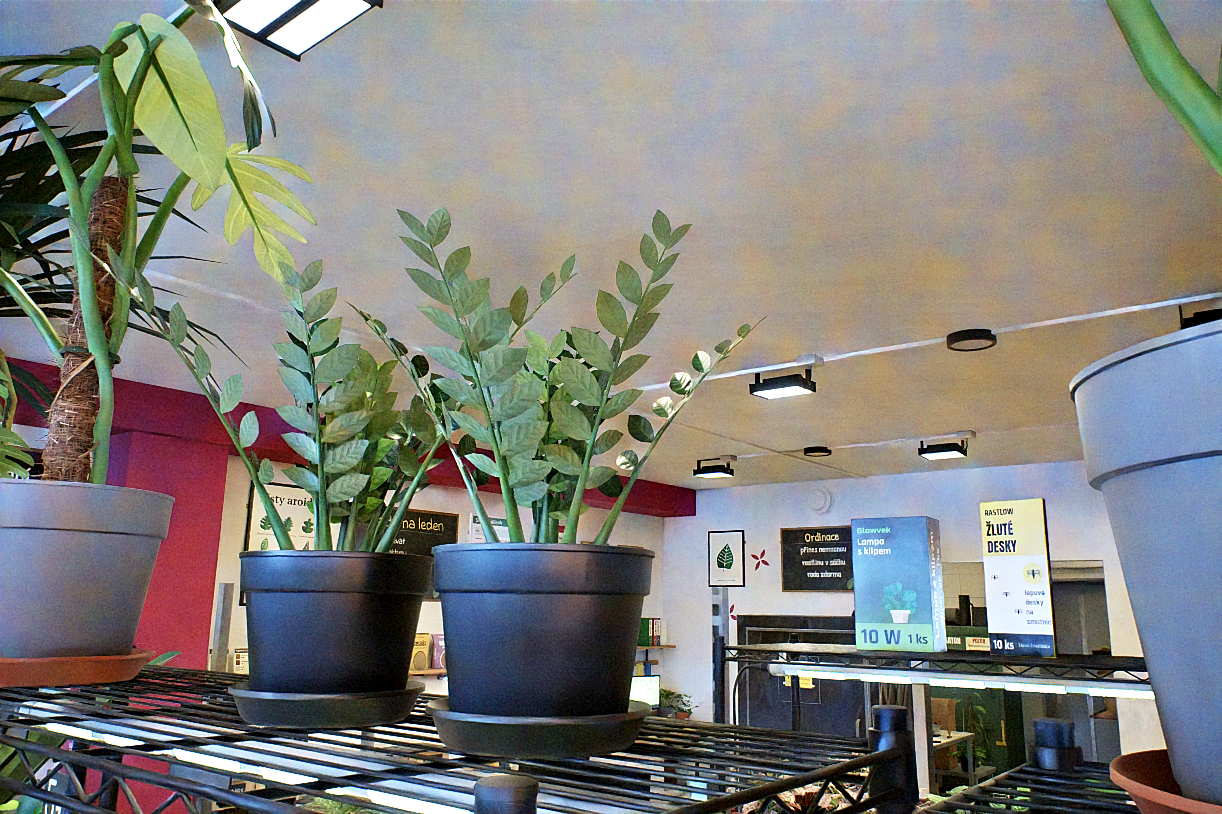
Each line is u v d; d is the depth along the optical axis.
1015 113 1.926
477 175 2.241
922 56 1.733
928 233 2.546
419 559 0.582
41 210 1.509
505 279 2.955
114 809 1.031
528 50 1.733
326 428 0.578
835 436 5.556
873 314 3.251
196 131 1.001
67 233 1.823
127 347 3.821
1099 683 1.474
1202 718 0.268
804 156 2.123
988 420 5.024
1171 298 3.040
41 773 4.214
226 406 0.577
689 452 6.208
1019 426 5.174
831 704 6.434
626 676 0.478
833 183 2.255
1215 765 0.264
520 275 2.918
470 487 0.527
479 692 0.456
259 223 1.186
